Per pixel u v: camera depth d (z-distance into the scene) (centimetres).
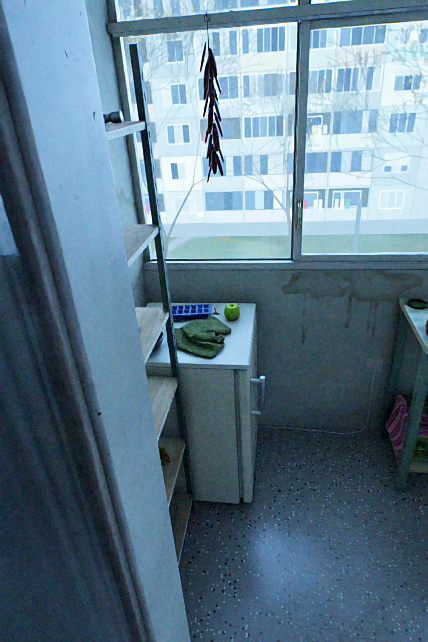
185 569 182.4
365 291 208.3
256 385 225.4
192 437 188.5
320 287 210.5
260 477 223.0
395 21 157.4
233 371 168.5
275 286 213.5
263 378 172.3
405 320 206.6
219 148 179.0
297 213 196.1
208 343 175.2
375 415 243.6
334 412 246.6
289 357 232.7
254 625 161.9
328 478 220.0
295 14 159.9
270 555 185.7
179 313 204.0
